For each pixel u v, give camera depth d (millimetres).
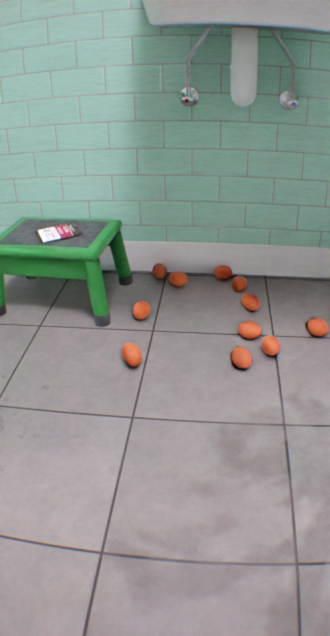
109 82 1097
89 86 1106
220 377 988
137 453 814
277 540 657
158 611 562
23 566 615
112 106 1134
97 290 1109
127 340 1106
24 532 667
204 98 1103
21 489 740
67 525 684
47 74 1091
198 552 645
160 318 1185
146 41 1030
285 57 1021
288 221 1273
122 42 1034
